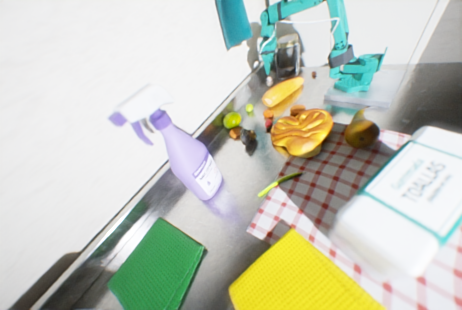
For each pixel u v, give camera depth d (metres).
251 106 0.566
